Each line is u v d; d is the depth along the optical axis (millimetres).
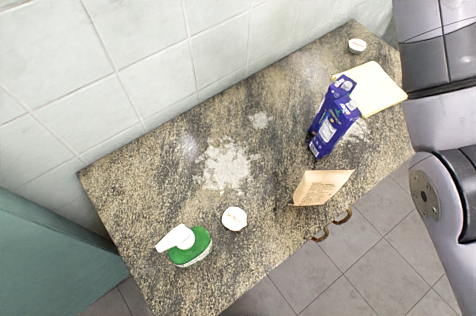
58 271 766
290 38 734
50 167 559
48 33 377
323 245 1398
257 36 647
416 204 298
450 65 239
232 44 615
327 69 760
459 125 241
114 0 397
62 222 682
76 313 1110
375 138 666
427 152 265
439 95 246
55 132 503
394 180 1565
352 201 594
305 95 718
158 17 458
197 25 518
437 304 1291
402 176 1577
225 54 626
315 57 779
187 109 692
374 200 1510
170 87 597
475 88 233
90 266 882
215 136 657
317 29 782
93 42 423
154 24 463
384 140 664
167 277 520
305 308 1271
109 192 590
